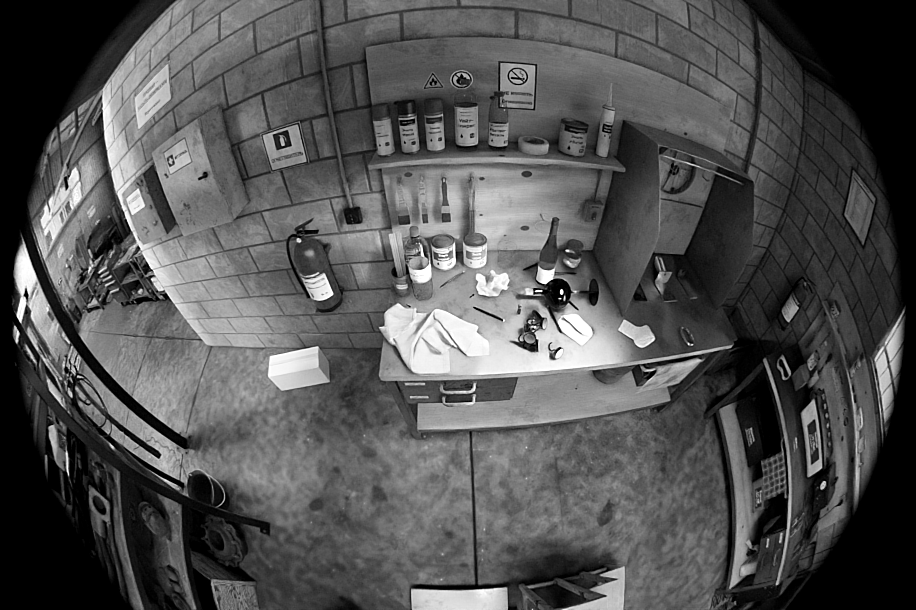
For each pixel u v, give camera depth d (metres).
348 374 2.048
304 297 1.753
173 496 0.611
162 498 0.602
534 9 0.647
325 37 0.695
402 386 1.173
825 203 0.543
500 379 1.146
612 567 1.008
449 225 1.390
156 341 2.202
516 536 1.340
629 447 1.620
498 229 1.412
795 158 0.731
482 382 1.159
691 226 1.319
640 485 1.438
